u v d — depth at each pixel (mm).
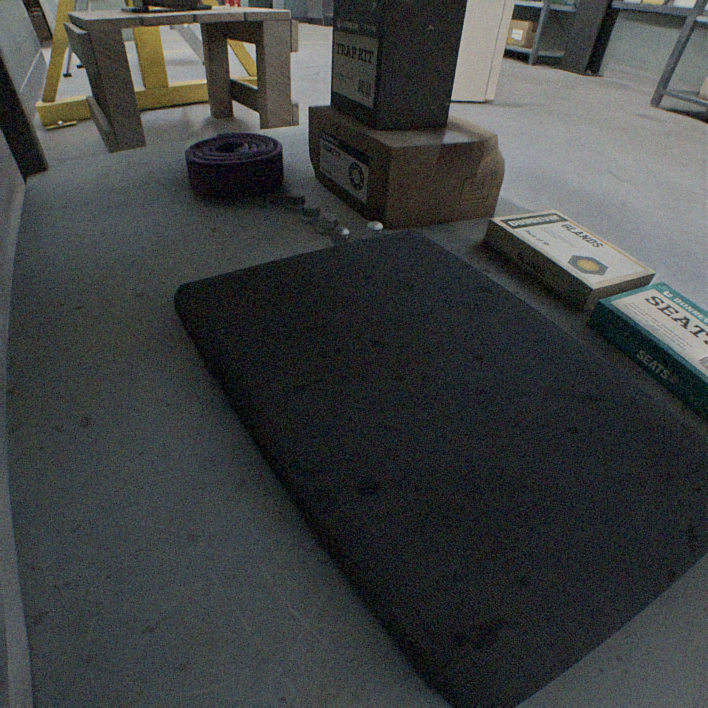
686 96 1937
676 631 225
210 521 271
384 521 246
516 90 1987
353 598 241
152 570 243
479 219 582
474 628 202
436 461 277
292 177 656
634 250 829
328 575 251
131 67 2282
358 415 300
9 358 361
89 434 311
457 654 193
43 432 308
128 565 244
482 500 257
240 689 199
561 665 188
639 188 1092
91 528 259
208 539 262
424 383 323
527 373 333
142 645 210
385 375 327
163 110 1452
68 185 635
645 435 296
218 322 359
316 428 290
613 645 221
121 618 220
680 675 207
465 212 566
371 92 467
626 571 224
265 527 271
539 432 295
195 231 527
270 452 281
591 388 326
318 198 603
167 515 271
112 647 207
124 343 382
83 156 1098
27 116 613
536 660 190
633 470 275
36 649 201
